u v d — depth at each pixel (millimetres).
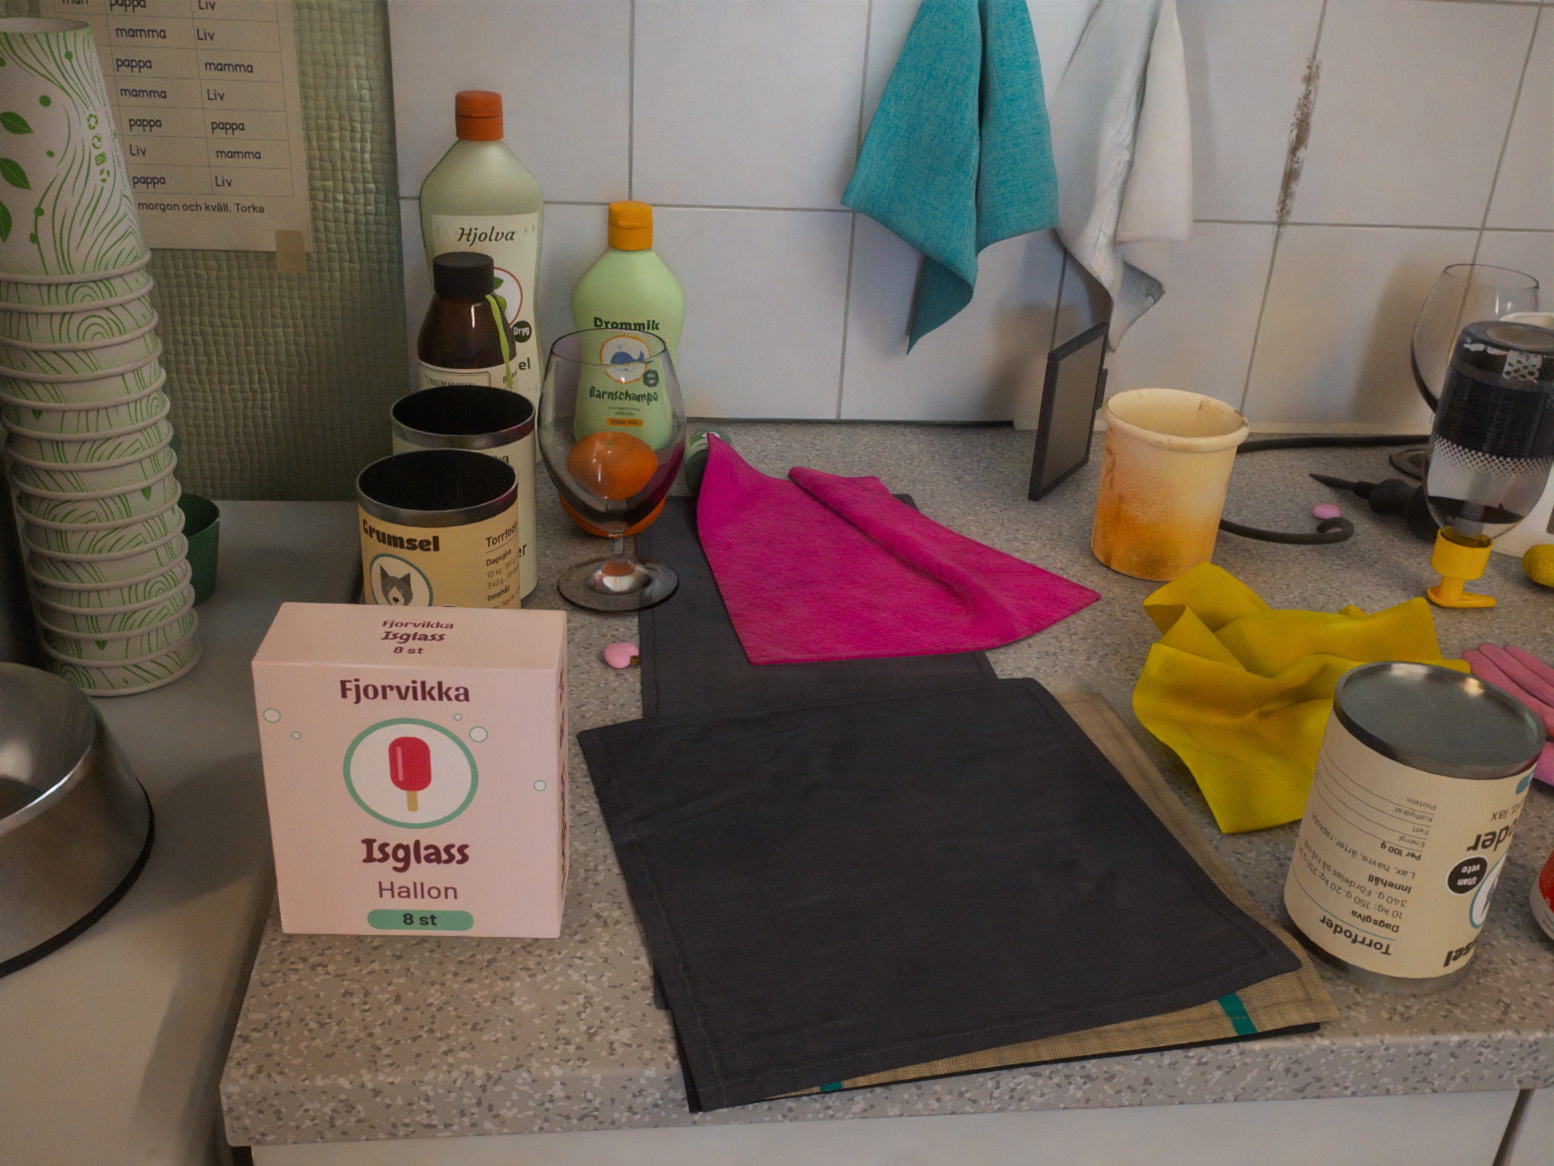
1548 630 860
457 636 547
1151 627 837
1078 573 893
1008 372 1082
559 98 964
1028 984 569
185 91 943
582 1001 554
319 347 1029
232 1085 511
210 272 999
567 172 985
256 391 1038
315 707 532
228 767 758
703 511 913
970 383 1083
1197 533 875
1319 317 1089
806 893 608
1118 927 601
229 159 965
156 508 784
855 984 562
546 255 1009
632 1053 533
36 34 672
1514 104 1034
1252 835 669
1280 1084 564
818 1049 535
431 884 569
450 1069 521
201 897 669
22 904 621
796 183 1005
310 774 545
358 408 1052
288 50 939
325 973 560
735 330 1046
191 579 887
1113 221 976
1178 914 611
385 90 959
